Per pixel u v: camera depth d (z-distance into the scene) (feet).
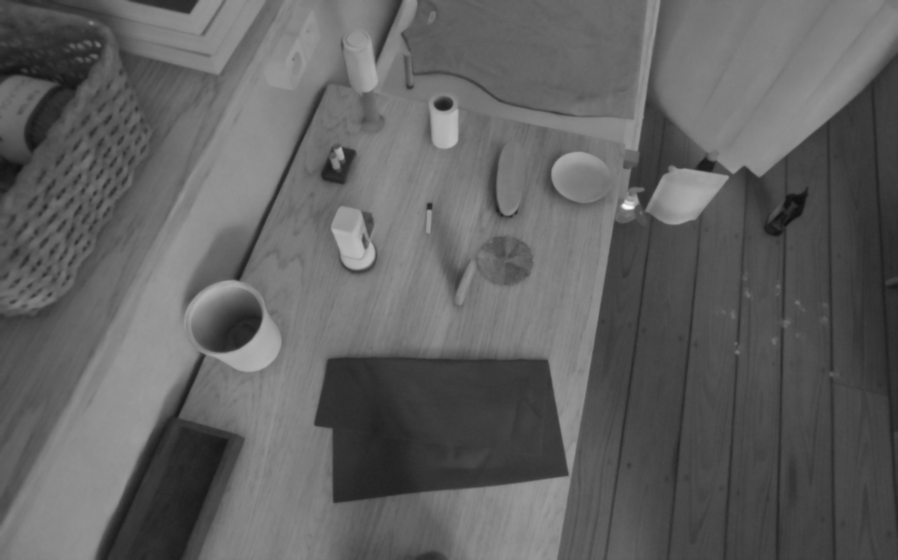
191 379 3.200
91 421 2.461
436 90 5.137
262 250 3.447
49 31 1.403
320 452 2.970
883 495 5.229
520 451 2.966
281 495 2.883
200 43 1.599
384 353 3.187
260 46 1.745
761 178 6.642
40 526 2.310
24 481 1.230
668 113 6.915
